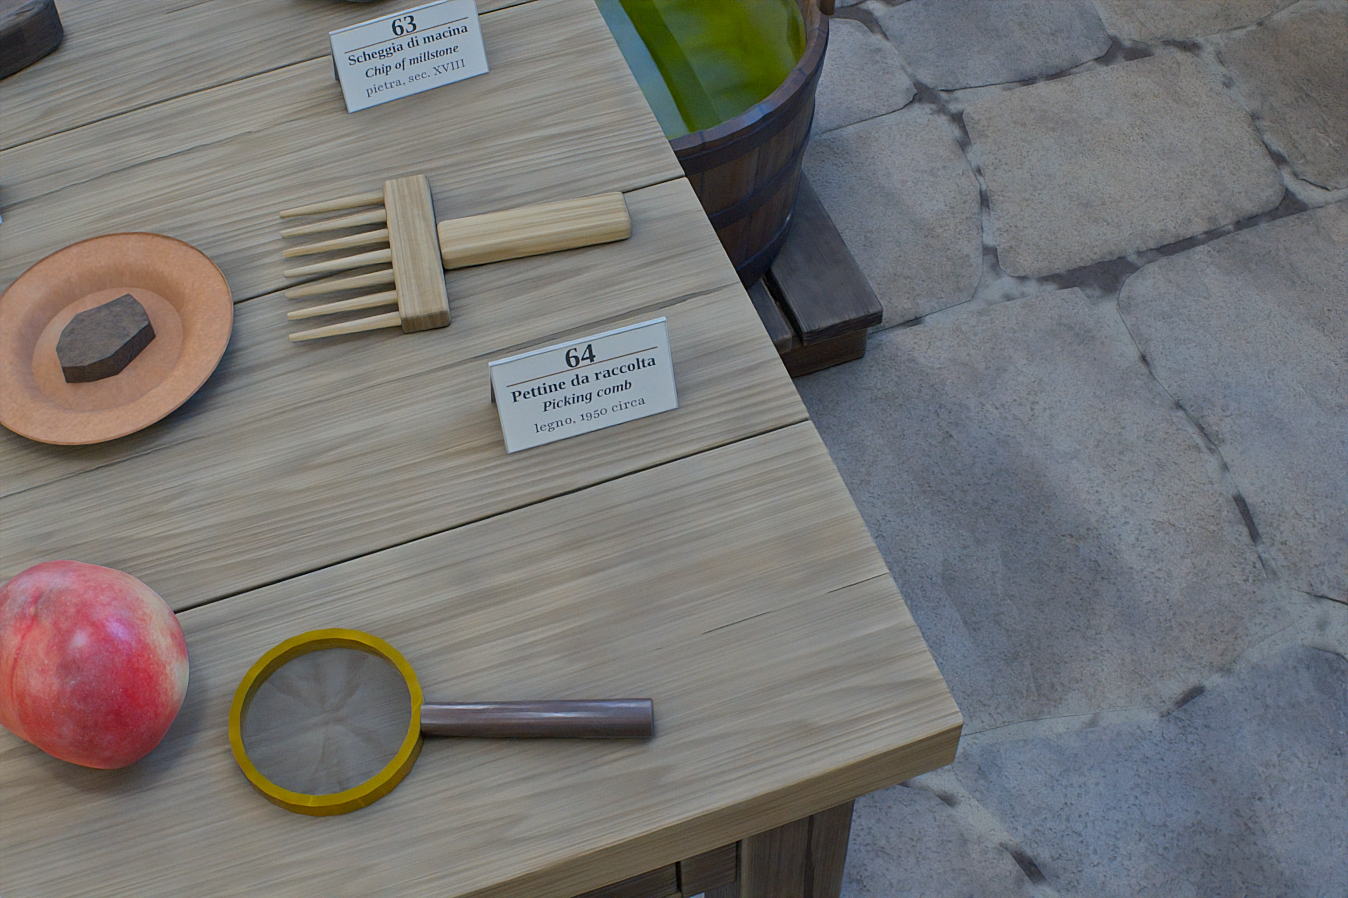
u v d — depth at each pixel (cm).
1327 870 148.8
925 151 203.5
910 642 75.9
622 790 71.9
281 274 89.6
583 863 70.8
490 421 83.5
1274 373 182.9
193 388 83.0
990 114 207.7
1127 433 178.4
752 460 81.9
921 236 195.2
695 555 78.8
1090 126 206.4
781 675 75.0
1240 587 166.9
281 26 101.8
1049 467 175.9
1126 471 175.5
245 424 83.7
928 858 151.0
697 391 84.4
